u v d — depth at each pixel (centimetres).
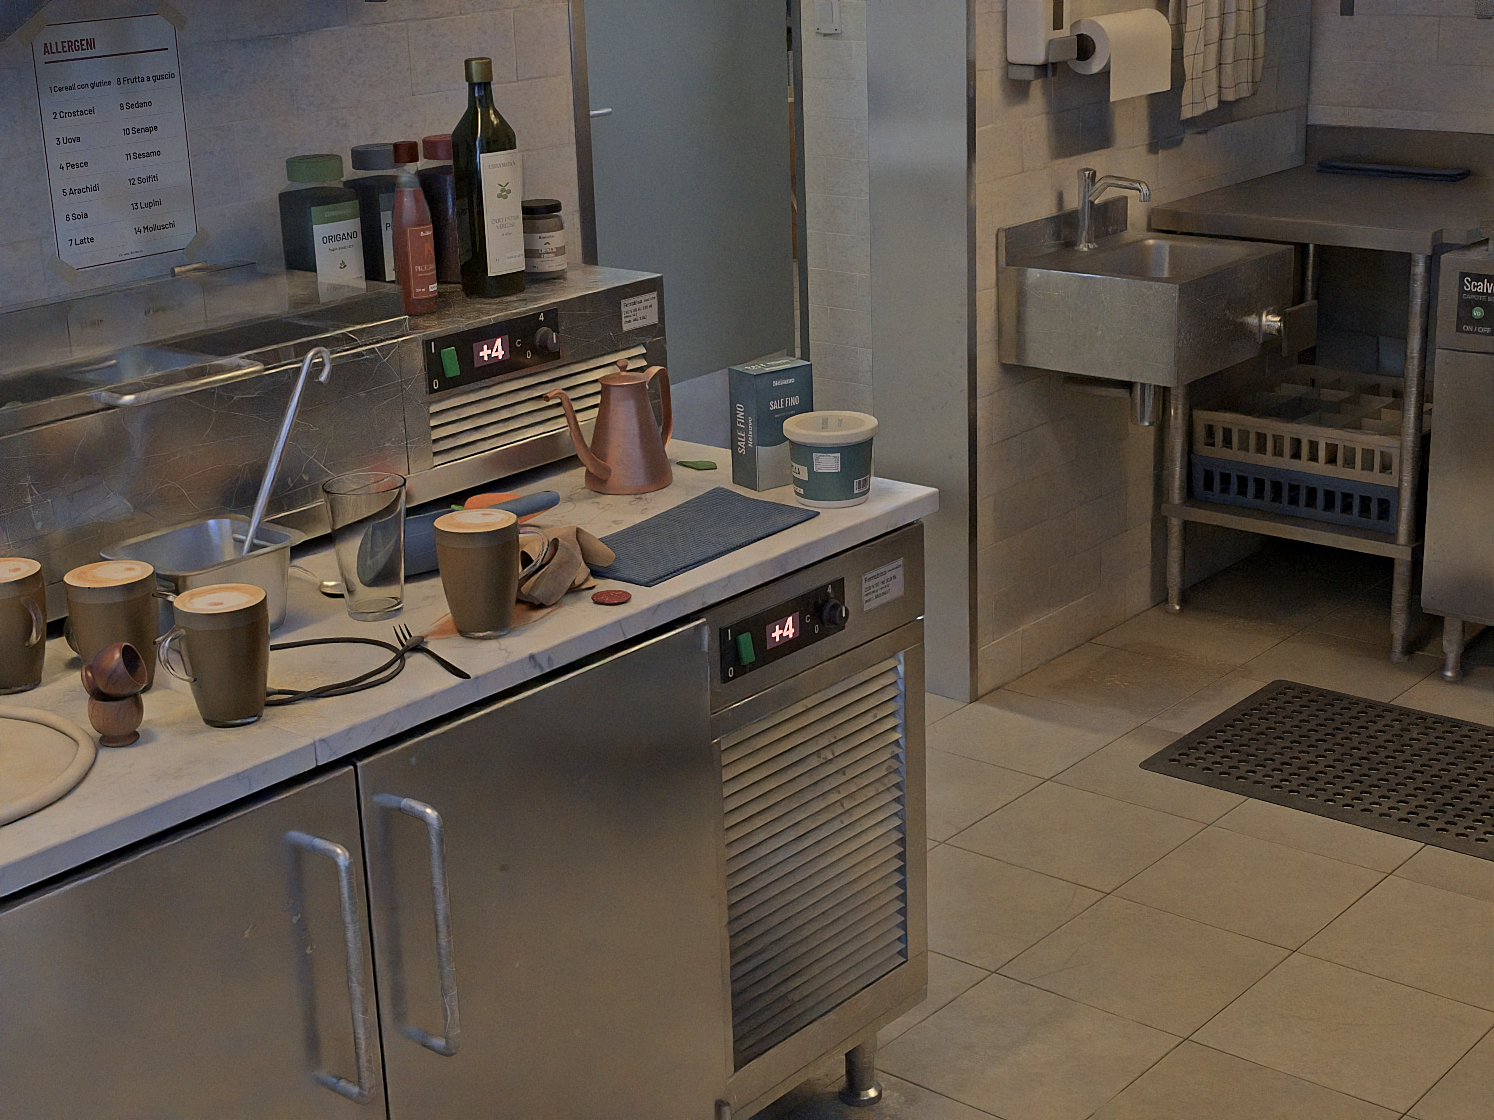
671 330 582.7
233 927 209.7
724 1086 272.6
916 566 286.9
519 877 238.4
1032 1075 316.2
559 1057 248.4
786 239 614.6
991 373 436.1
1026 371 445.4
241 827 208.4
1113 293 415.8
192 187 288.4
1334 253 521.1
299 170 283.2
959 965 347.2
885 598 282.8
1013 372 441.9
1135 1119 304.7
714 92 580.7
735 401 285.3
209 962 208.2
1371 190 479.2
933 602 449.0
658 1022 260.7
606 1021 253.5
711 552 260.5
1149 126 464.9
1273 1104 307.1
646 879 254.5
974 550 441.5
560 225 301.9
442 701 224.2
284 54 296.2
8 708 218.7
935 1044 325.1
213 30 287.2
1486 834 384.8
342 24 302.6
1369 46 503.1
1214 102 463.9
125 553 239.4
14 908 191.1
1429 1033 323.4
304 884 215.5
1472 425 431.8
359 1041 218.5
